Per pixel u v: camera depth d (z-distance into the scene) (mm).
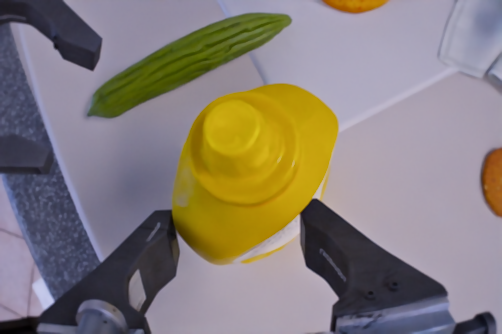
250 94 140
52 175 342
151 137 328
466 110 297
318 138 157
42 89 357
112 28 361
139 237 165
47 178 342
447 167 289
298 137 135
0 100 374
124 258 151
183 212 164
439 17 319
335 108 312
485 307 259
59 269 321
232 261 181
